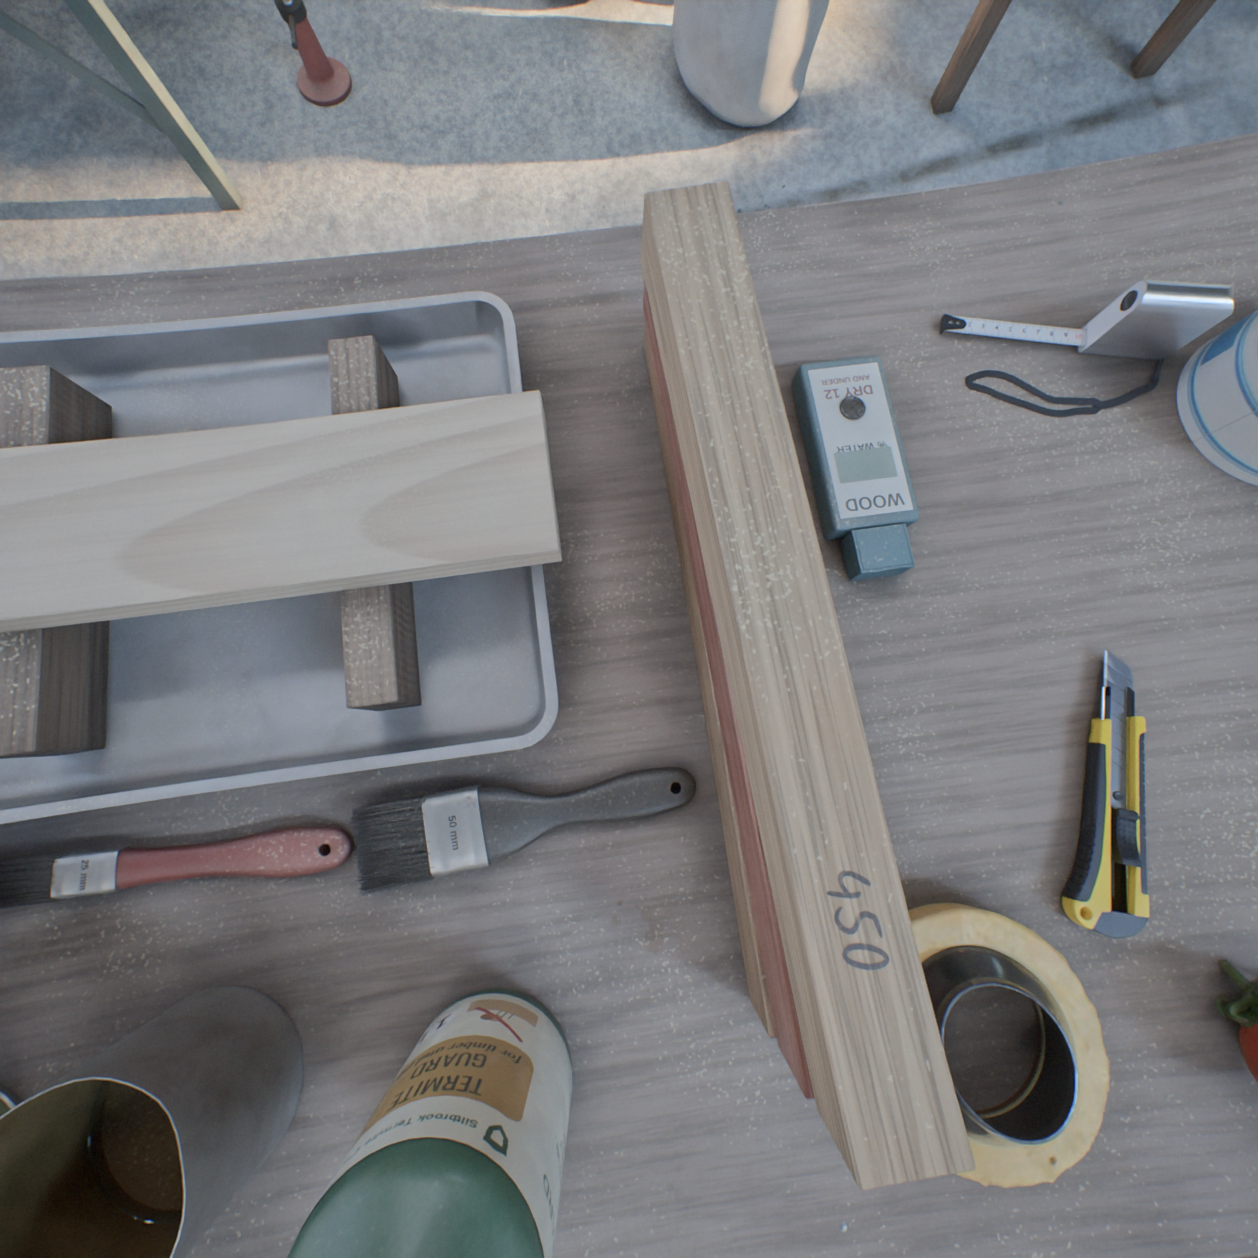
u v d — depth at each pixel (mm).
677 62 1394
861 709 390
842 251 456
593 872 369
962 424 430
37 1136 300
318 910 363
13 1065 348
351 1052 349
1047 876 371
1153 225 462
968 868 371
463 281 448
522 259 452
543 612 364
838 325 444
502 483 339
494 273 450
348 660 343
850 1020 232
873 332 443
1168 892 370
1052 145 1420
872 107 1440
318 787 377
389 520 334
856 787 249
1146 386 434
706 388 284
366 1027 351
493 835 357
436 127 1418
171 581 326
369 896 365
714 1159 340
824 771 250
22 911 362
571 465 420
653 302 330
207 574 327
